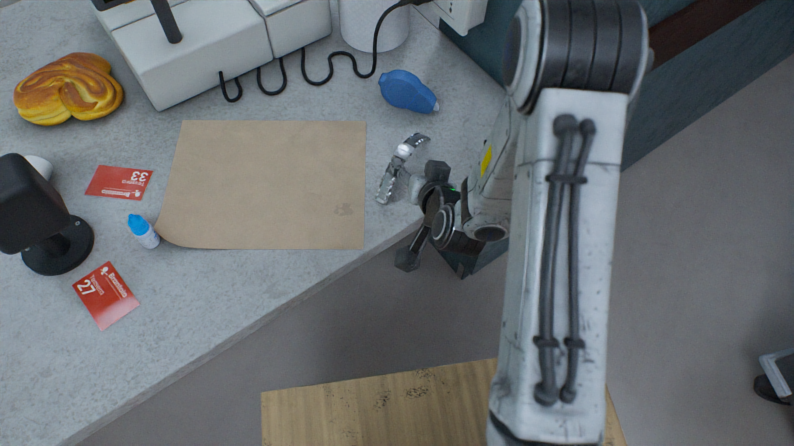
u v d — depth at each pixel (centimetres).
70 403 63.4
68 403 63.4
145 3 85.6
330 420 62.7
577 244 27.1
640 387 138.1
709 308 149.4
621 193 168.5
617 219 163.7
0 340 67.1
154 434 130.4
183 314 69.2
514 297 29.9
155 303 69.9
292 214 77.0
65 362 65.8
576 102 27.3
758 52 156.6
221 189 79.0
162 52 80.0
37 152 81.9
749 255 158.1
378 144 83.8
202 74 84.8
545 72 27.1
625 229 161.9
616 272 154.6
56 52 92.8
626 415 134.5
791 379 122.7
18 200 60.2
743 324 147.2
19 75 89.9
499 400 29.0
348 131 85.0
